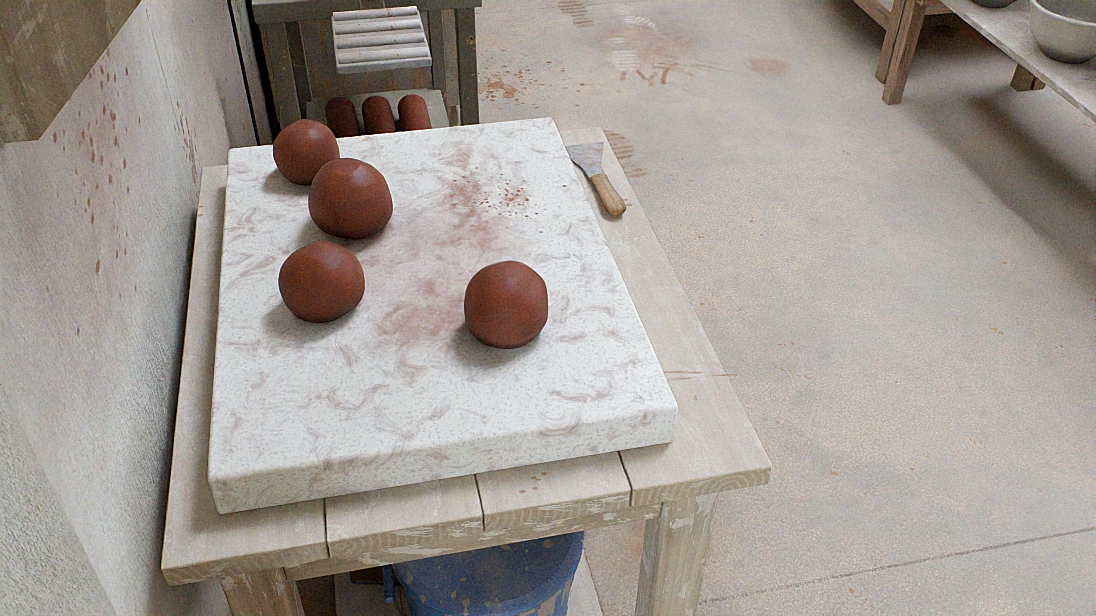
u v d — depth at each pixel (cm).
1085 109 223.8
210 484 90.2
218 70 187.0
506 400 97.8
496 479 97.1
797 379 210.9
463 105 198.9
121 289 96.1
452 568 127.9
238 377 99.9
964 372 213.2
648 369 101.5
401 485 96.4
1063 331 224.0
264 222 120.7
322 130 125.0
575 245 117.8
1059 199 265.6
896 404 205.5
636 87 311.9
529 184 127.9
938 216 258.7
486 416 96.1
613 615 166.4
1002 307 230.3
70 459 74.9
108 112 100.2
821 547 177.6
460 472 96.6
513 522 95.5
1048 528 181.4
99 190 93.0
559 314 108.0
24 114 68.6
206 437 100.9
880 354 217.3
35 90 67.7
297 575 101.1
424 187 127.1
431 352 103.1
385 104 243.8
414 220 121.4
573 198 125.6
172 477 96.8
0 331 64.6
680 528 108.5
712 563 174.7
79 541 74.6
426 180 128.4
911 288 235.3
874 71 322.4
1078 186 270.7
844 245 248.3
